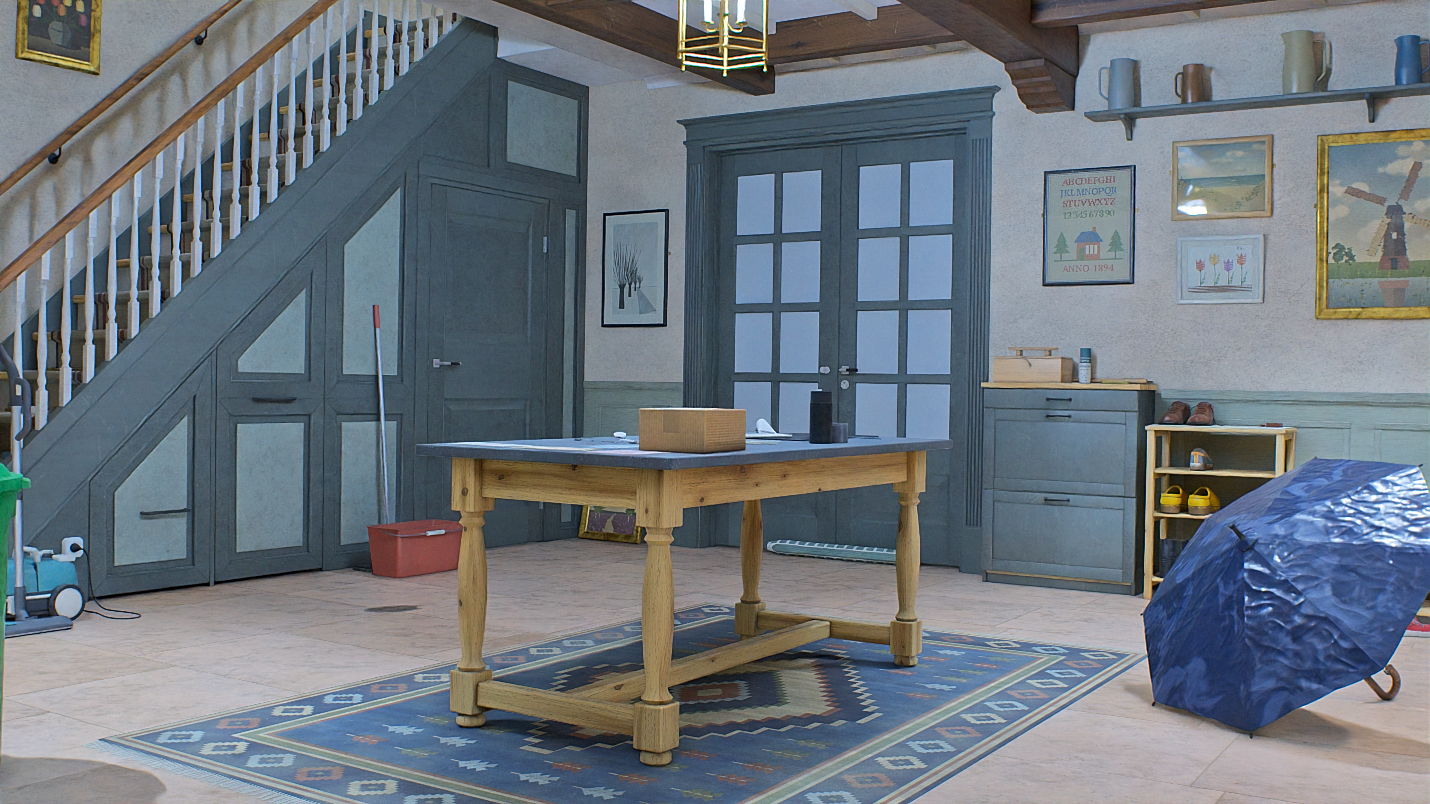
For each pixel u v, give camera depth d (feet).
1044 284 22.075
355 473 22.266
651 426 11.318
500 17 22.161
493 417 25.097
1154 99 21.160
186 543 19.562
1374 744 11.788
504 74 25.126
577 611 18.370
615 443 12.761
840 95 24.198
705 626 17.291
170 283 19.360
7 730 11.492
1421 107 19.061
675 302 26.146
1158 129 21.128
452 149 24.084
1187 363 20.892
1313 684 11.721
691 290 25.841
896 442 14.056
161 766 10.565
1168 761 11.240
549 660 14.988
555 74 26.258
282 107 24.955
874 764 11.025
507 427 25.431
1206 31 20.715
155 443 19.097
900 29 20.996
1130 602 19.818
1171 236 21.024
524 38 24.546
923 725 12.334
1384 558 11.925
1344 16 19.620
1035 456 21.236
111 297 18.472
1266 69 20.232
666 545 10.896
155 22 22.860
